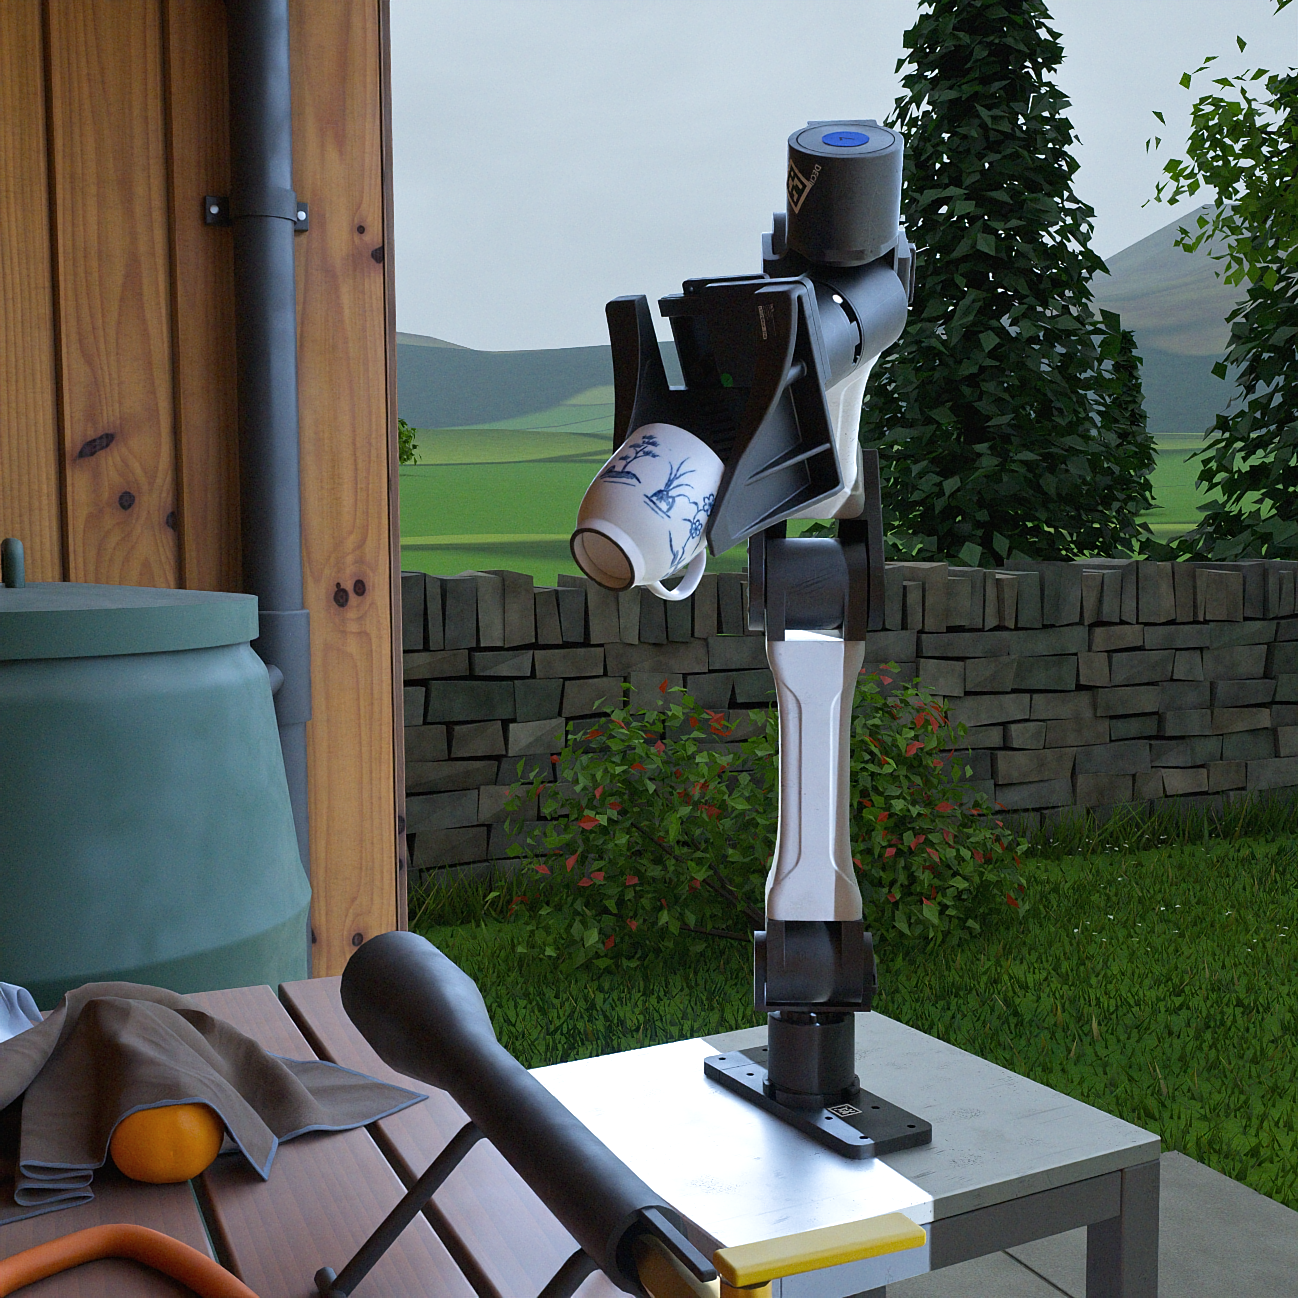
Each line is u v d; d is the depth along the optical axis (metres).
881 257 0.818
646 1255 0.529
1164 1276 2.688
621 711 5.151
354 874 1.792
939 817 5.201
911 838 4.914
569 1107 1.131
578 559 0.712
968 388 16.247
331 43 1.715
